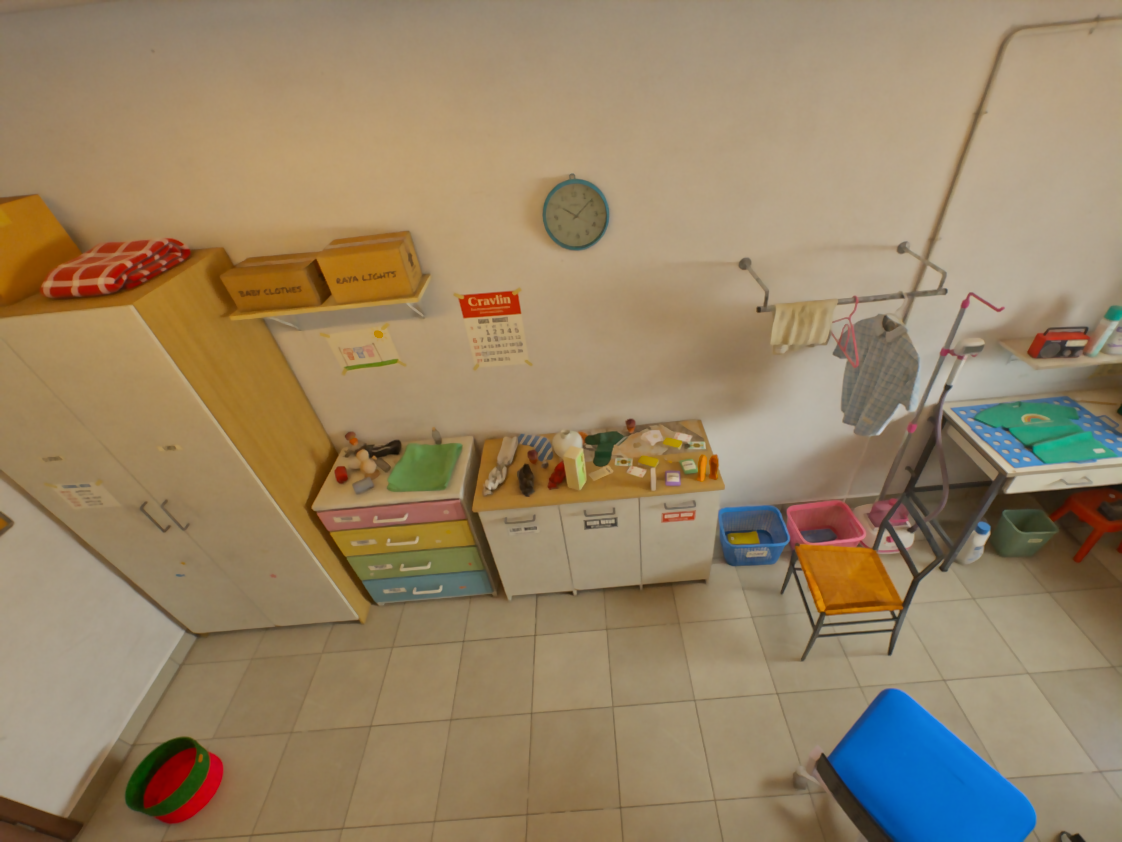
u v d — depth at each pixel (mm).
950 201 1988
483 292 2171
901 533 2804
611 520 2413
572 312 2249
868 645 2495
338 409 2539
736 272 2161
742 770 2128
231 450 1949
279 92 1686
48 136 1738
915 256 2038
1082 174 1962
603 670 2512
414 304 2193
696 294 2218
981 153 1898
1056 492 3138
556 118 1767
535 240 2037
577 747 2251
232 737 2416
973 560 2784
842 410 2417
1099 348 2223
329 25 1580
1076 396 2604
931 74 1730
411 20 1581
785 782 2082
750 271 2056
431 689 2513
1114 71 1747
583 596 2852
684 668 2485
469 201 1931
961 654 2422
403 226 1981
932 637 2498
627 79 1703
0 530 1985
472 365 2405
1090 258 2187
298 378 2411
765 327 2339
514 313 2238
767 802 2034
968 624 2533
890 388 2089
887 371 2060
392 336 2288
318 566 2445
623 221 2004
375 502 2337
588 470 2430
